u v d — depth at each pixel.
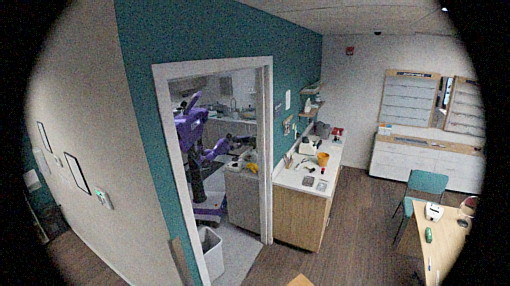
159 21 0.727
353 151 3.915
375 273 1.983
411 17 1.469
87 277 1.980
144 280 1.579
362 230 2.550
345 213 2.864
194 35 0.898
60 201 2.333
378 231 2.505
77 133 1.075
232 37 1.155
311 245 2.194
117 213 1.213
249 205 2.385
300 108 2.744
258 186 2.207
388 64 3.110
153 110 0.777
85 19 0.666
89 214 1.645
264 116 1.821
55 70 0.964
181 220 1.006
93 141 0.990
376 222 2.651
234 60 1.189
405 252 2.108
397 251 2.153
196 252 1.132
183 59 0.867
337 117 3.825
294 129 2.633
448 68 2.691
